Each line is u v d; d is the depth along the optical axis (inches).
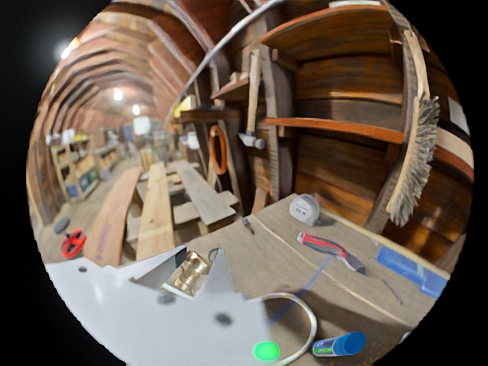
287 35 8.59
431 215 6.55
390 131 5.50
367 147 12.53
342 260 7.69
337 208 19.28
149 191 26.34
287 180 23.03
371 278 5.93
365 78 9.20
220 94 20.61
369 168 13.13
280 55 11.99
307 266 8.09
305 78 14.99
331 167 17.85
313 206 11.45
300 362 2.28
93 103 67.38
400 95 6.93
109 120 134.44
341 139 15.63
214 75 23.56
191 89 45.45
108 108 103.97
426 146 3.14
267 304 5.81
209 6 13.81
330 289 6.15
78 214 43.13
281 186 22.46
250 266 8.35
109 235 12.87
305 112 17.63
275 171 20.87
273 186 22.93
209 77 34.95
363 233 10.14
